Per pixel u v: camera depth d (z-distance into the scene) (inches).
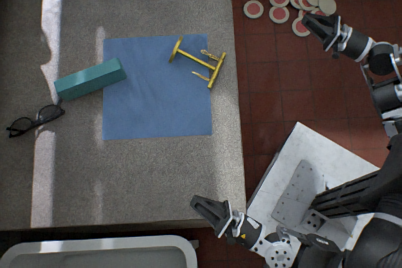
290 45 78.45
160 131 37.56
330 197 43.83
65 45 39.82
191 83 38.66
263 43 78.62
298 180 53.13
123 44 39.73
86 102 38.37
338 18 34.27
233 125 37.64
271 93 76.14
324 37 33.79
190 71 38.95
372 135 73.94
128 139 37.45
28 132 37.74
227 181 36.39
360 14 79.84
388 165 26.87
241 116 75.14
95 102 38.36
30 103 38.42
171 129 37.59
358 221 52.15
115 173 36.70
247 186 72.02
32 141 37.53
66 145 37.39
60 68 39.24
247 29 79.39
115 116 37.97
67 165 36.94
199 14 40.44
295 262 31.49
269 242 29.86
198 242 68.79
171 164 36.83
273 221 52.29
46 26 40.34
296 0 79.63
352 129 74.26
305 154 54.34
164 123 37.74
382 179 26.44
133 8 40.70
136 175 36.63
